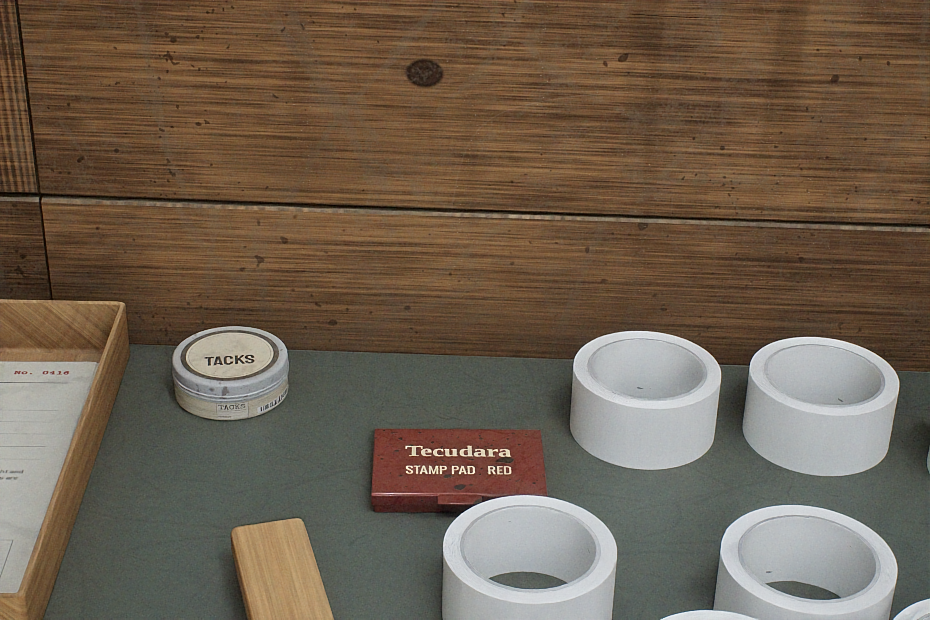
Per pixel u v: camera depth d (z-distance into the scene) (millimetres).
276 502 1067
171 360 1214
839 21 1125
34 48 1154
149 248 1229
